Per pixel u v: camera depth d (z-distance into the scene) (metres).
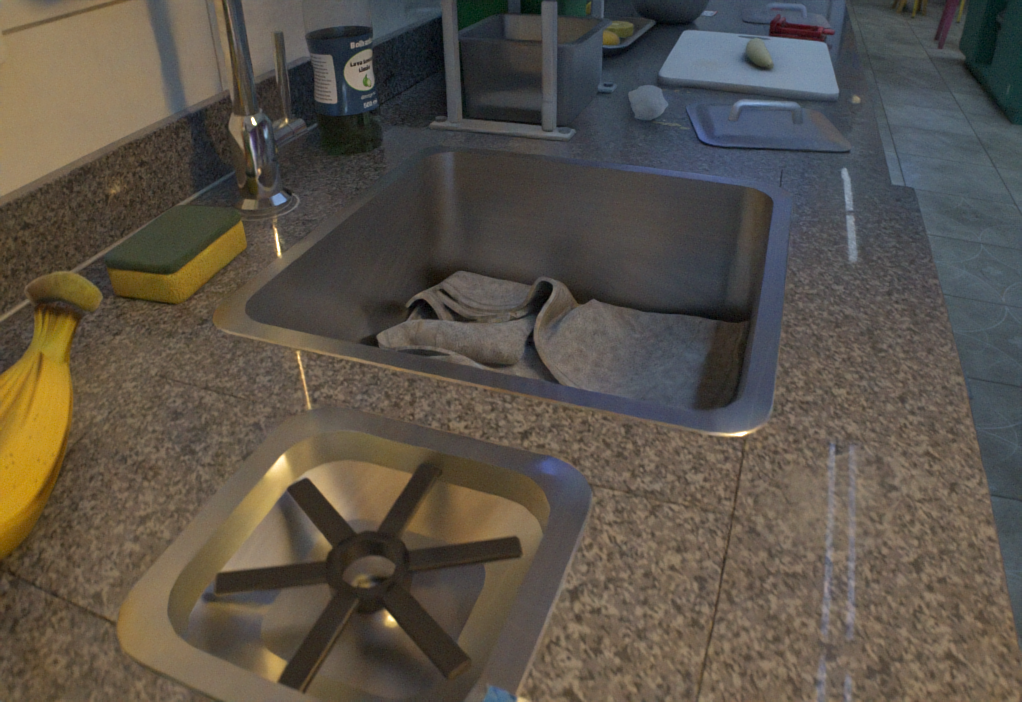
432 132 0.794
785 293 0.500
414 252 0.744
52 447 0.343
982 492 0.339
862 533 0.323
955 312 2.145
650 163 0.705
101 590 0.304
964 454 0.362
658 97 0.852
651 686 0.266
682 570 0.312
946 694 0.254
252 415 0.404
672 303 0.743
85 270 0.555
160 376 0.438
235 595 0.334
